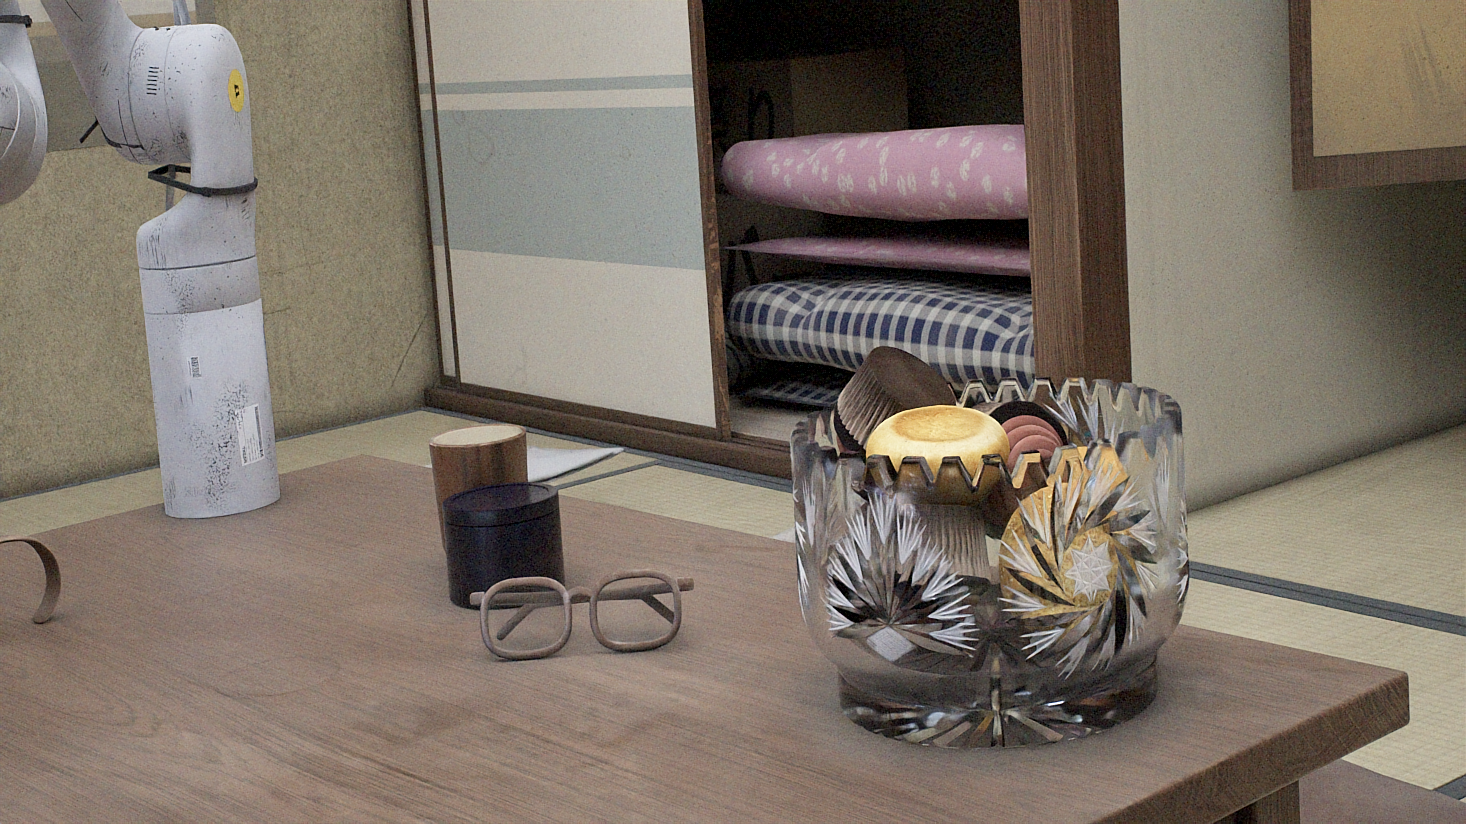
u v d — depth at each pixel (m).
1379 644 2.324
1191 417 2.910
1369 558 2.640
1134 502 1.035
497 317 3.991
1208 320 2.916
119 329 3.840
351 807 1.054
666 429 3.595
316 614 1.402
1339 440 3.111
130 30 1.692
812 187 3.436
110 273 3.823
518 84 3.818
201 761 1.142
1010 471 1.103
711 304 3.443
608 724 1.137
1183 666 1.147
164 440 1.715
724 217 4.197
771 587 1.365
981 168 3.142
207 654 1.336
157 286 1.689
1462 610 2.415
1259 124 2.950
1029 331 3.090
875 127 4.122
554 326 3.836
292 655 1.316
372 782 1.085
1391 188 3.140
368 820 1.035
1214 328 2.925
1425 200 3.192
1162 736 1.049
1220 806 1.014
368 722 1.178
